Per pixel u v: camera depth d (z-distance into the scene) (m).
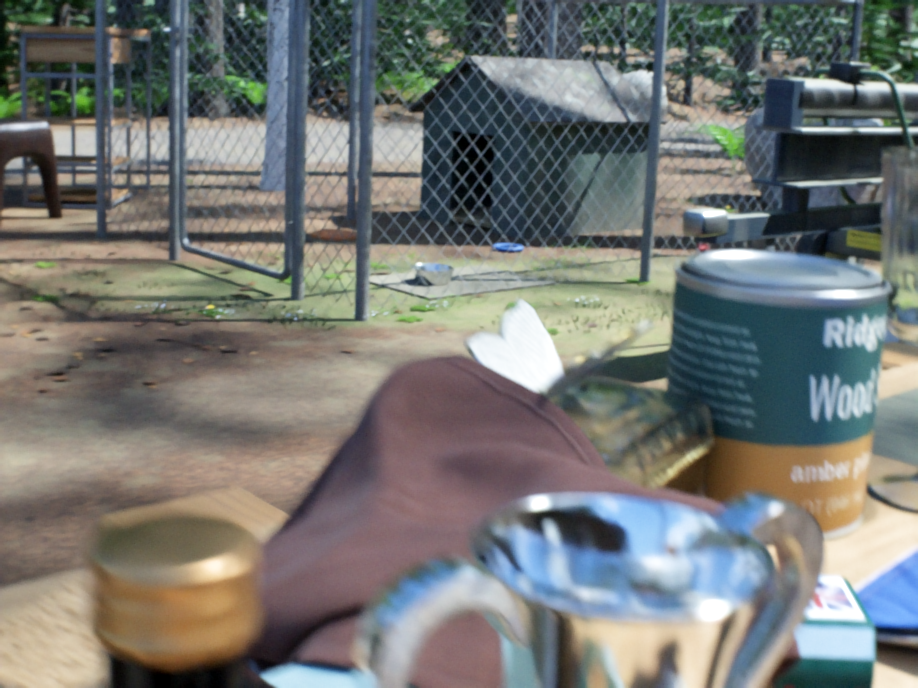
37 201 6.958
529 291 4.844
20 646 0.404
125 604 0.209
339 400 3.240
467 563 0.255
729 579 0.286
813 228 3.700
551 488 0.442
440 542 0.393
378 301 4.532
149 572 0.207
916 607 0.519
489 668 0.358
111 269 4.953
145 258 5.235
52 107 13.744
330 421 3.055
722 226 3.396
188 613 0.209
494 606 0.252
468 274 5.102
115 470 2.632
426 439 0.490
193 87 14.044
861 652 0.420
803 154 3.642
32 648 0.403
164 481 2.581
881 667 0.474
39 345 3.676
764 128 3.586
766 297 0.576
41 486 2.512
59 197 6.298
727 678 0.307
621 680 0.251
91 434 2.865
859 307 0.580
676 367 0.623
